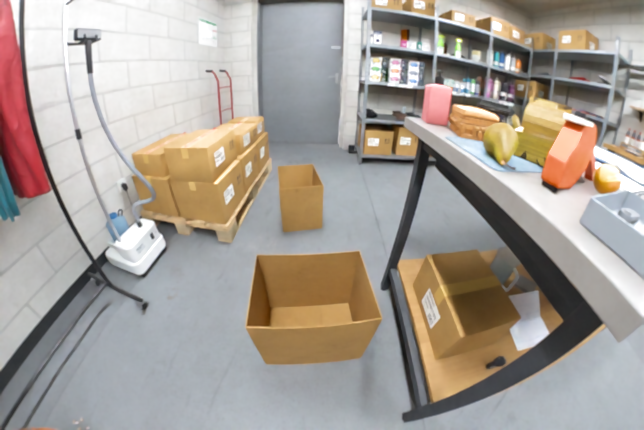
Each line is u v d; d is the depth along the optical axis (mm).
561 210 184
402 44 2140
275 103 3106
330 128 3218
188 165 1133
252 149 1770
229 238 1306
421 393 397
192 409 399
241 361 637
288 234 1444
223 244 1302
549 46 1672
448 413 386
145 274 937
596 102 1212
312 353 596
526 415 244
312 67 2880
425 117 664
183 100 1880
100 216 955
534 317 501
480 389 205
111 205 1058
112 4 808
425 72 2582
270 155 2831
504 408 317
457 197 1884
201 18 1899
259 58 2812
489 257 888
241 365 620
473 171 354
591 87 1159
